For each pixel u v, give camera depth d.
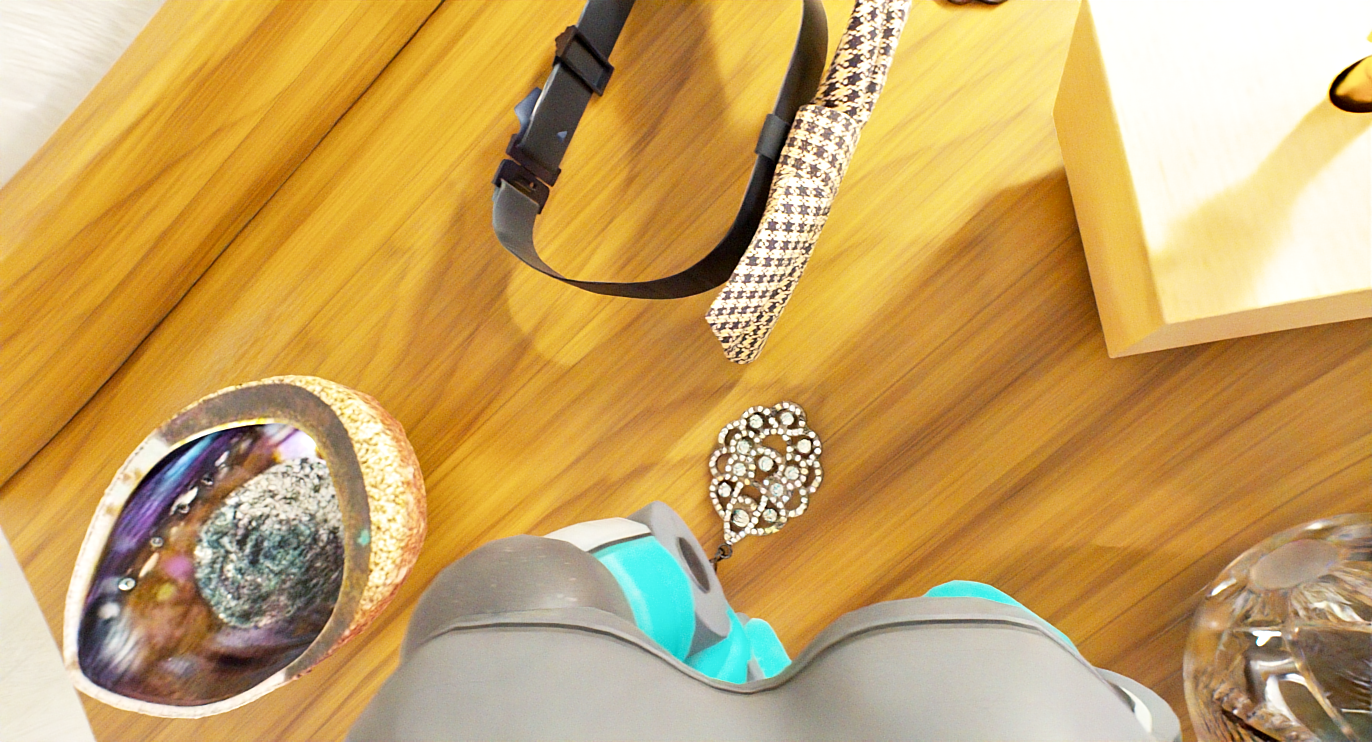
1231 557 0.207
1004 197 0.235
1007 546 0.225
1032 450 0.226
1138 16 0.157
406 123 0.315
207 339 0.341
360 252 0.317
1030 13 0.237
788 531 0.247
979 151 0.238
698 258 0.267
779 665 0.130
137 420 0.351
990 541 0.227
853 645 0.068
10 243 0.282
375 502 0.247
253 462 0.303
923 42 0.247
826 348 0.249
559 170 0.282
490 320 0.293
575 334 0.280
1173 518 0.212
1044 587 0.221
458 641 0.070
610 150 0.282
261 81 0.289
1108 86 0.158
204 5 0.260
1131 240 0.162
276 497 0.306
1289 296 0.145
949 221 0.239
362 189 0.320
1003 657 0.064
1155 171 0.154
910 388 0.239
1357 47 0.146
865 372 0.244
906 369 0.240
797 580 0.245
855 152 0.251
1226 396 0.211
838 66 0.211
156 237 0.313
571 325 0.281
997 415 0.230
